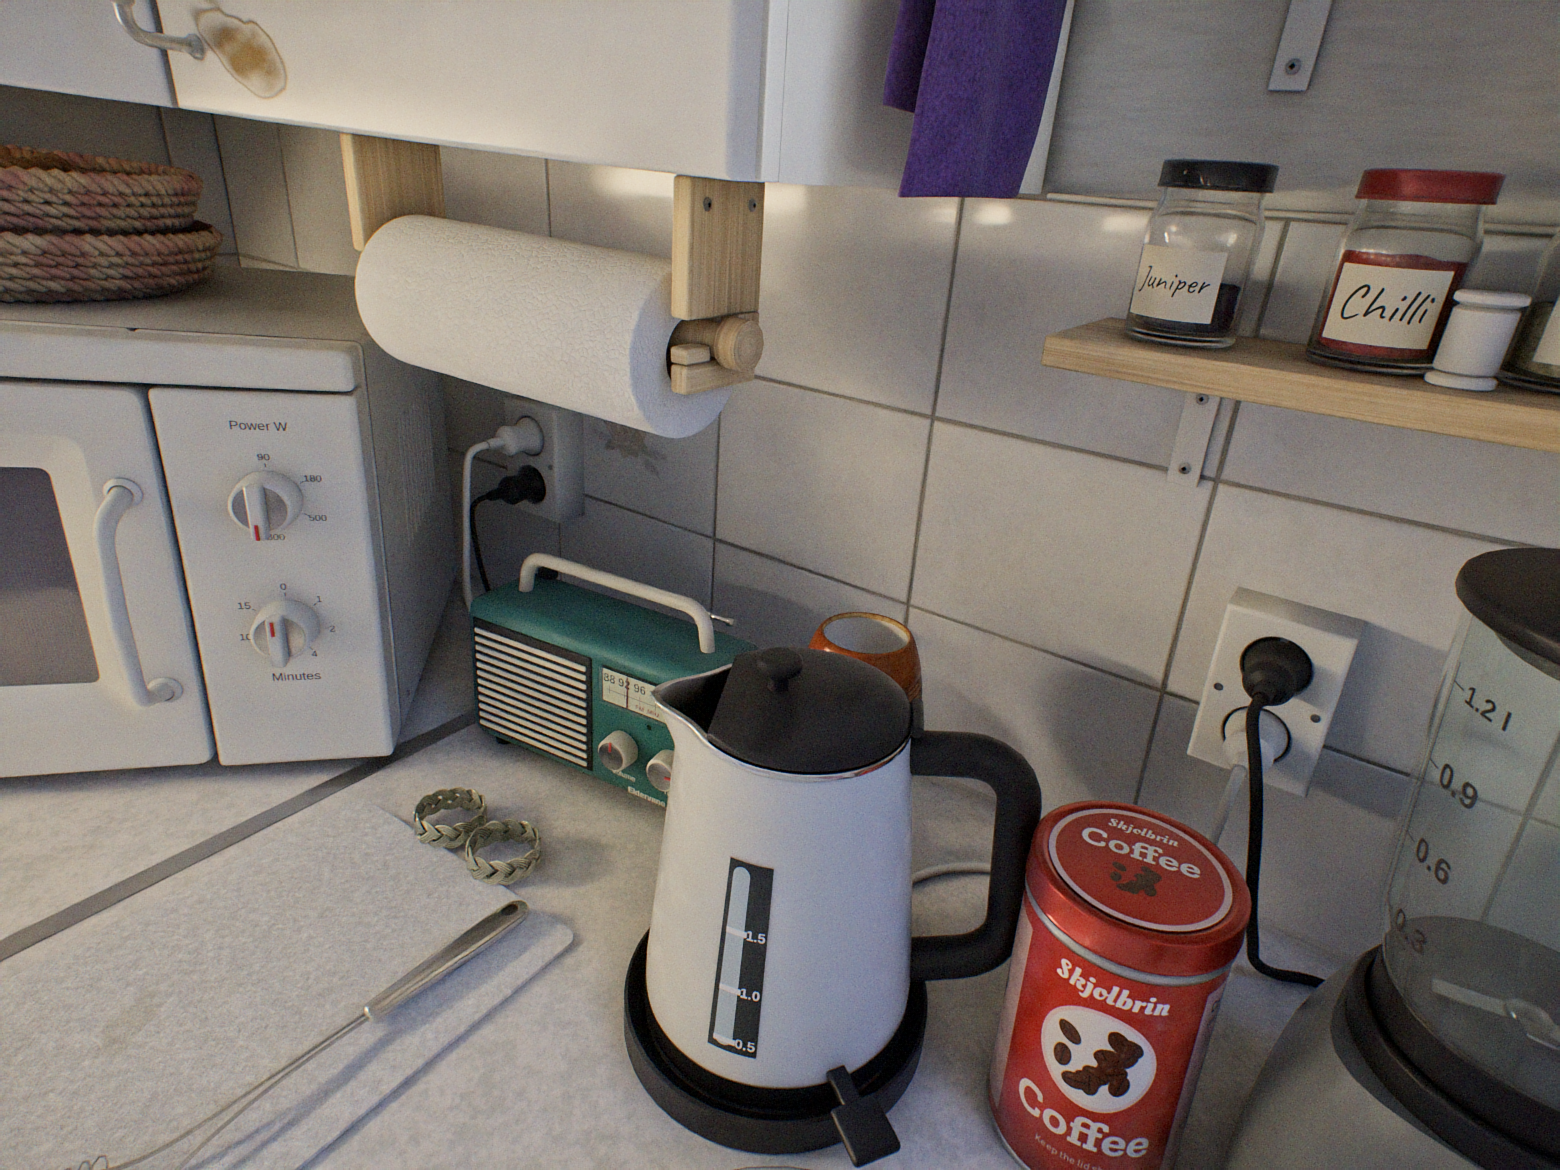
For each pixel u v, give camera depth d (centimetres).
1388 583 58.6
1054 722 73.8
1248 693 58.2
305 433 65.4
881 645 68.3
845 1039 50.3
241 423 64.4
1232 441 61.0
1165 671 67.9
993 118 42.3
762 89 37.6
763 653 49.5
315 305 77.8
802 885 46.8
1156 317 52.5
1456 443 54.8
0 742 69.7
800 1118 50.0
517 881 66.8
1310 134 55.1
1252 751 54.1
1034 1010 48.2
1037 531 70.1
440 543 97.3
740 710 48.1
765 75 37.4
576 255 51.6
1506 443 44.1
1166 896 45.7
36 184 65.0
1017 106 43.3
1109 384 64.2
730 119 36.6
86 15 54.3
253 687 71.7
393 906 63.6
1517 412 43.6
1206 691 62.9
